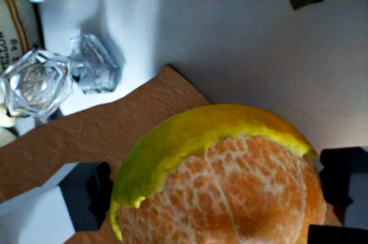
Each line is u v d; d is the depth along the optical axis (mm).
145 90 252
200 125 69
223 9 234
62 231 78
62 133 174
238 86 259
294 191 64
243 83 255
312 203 68
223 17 237
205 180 62
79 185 75
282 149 70
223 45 249
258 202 60
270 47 227
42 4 363
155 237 64
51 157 156
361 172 63
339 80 210
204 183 62
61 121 182
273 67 233
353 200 66
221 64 259
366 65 196
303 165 71
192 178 63
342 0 187
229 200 61
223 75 263
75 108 433
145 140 76
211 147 67
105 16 311
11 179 137
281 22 214
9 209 65
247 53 240
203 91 284
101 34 328
